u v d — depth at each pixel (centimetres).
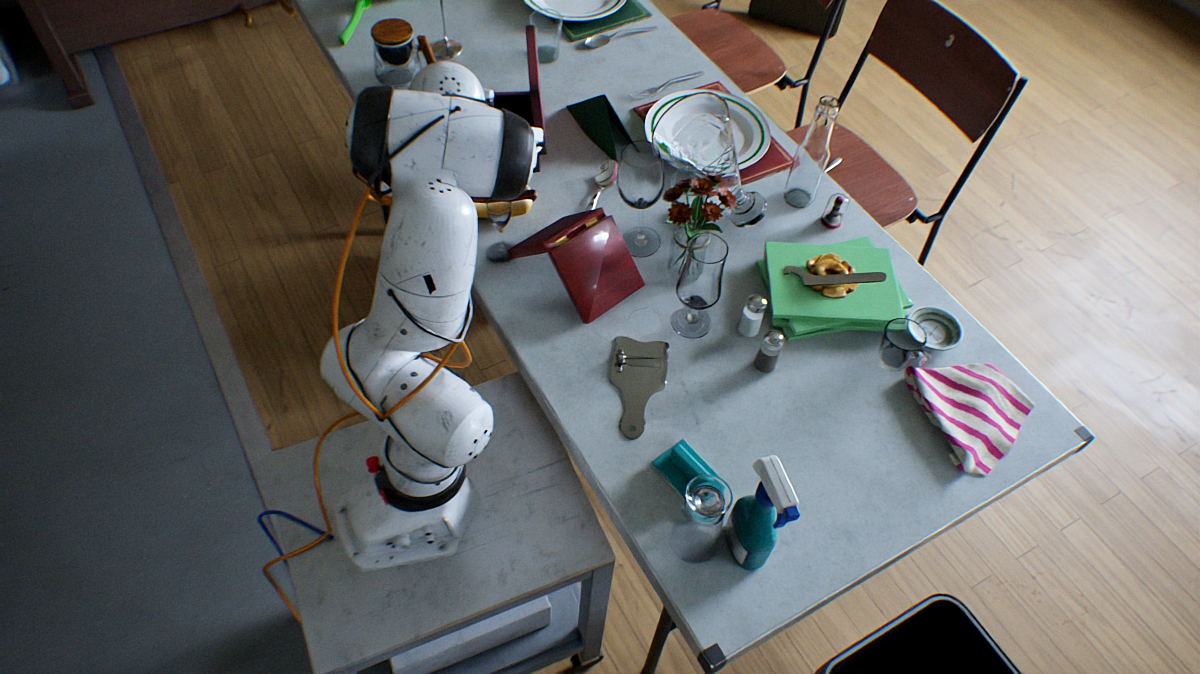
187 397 221.8
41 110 284.5
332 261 250.8
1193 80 319.2
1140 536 209.2
